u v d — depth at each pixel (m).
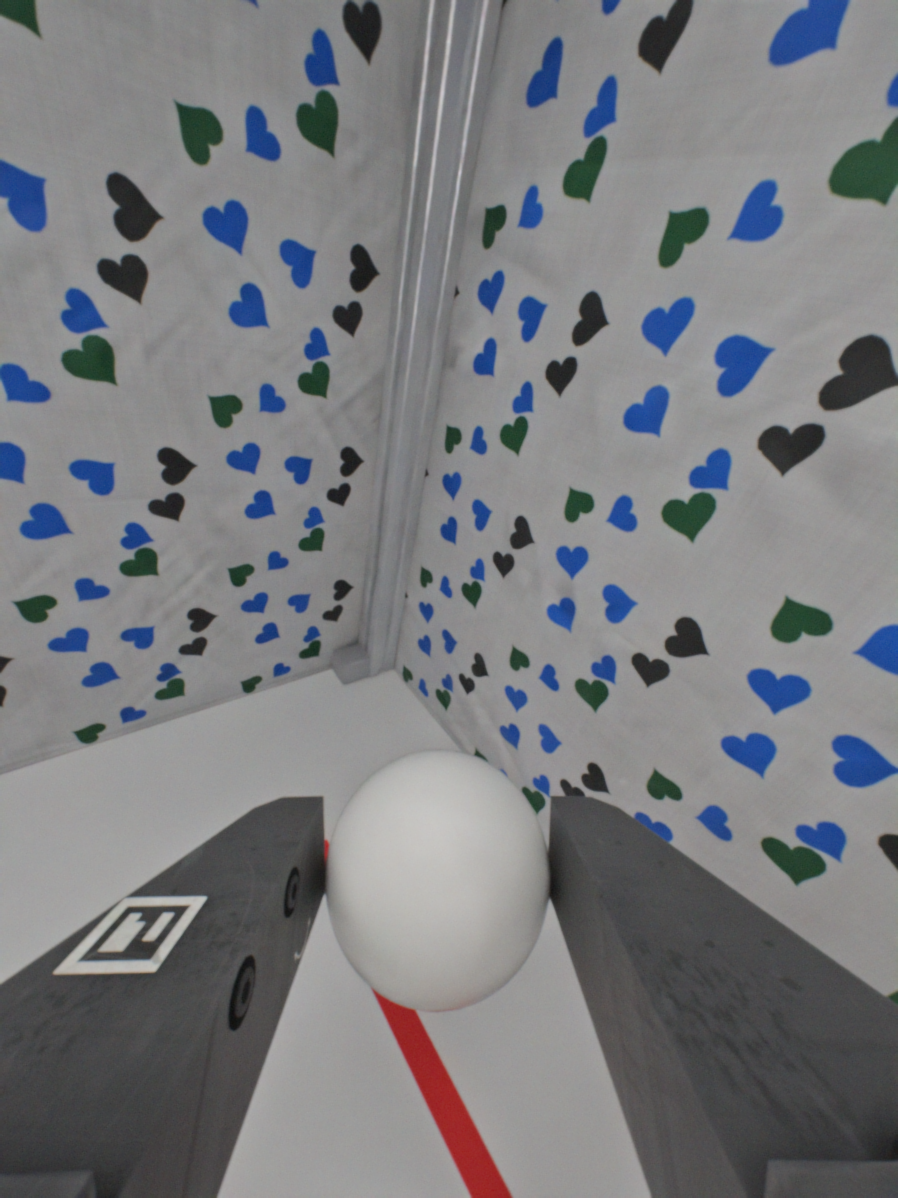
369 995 0.340
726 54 0.213
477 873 0.079
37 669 0.387
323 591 0.531
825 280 0.204
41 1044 0.051
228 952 0.063
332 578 0.528
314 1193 0.262
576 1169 0.289
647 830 0.094
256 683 0.549
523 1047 0.333
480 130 0.325
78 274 0.273
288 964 0.082
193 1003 0.056
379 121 0.318
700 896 0.075
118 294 0.288
